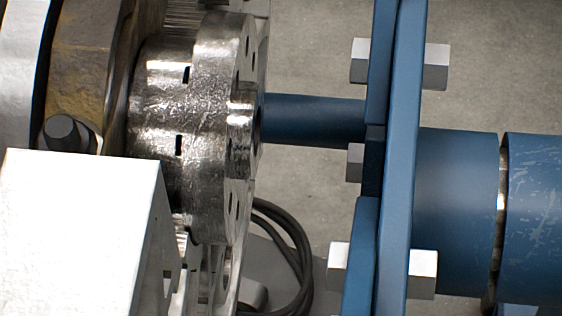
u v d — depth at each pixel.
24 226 0.383
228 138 0.451
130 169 0.393
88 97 0.432
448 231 0.493
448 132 0.517
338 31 1.683
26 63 0.428
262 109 0.502
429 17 1.691
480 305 1.462
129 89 0.464
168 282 0.435
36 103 0.432
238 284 0.649
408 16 0.501
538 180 0.492
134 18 0.464
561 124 1.594
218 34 0.459
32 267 0.376
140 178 0.392
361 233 0.456
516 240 0.489
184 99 0.457
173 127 0.456
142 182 0.391
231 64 0.450
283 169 1.569
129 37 0.459
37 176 0.393
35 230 0.383
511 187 0.491
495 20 1.686
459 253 0.495
